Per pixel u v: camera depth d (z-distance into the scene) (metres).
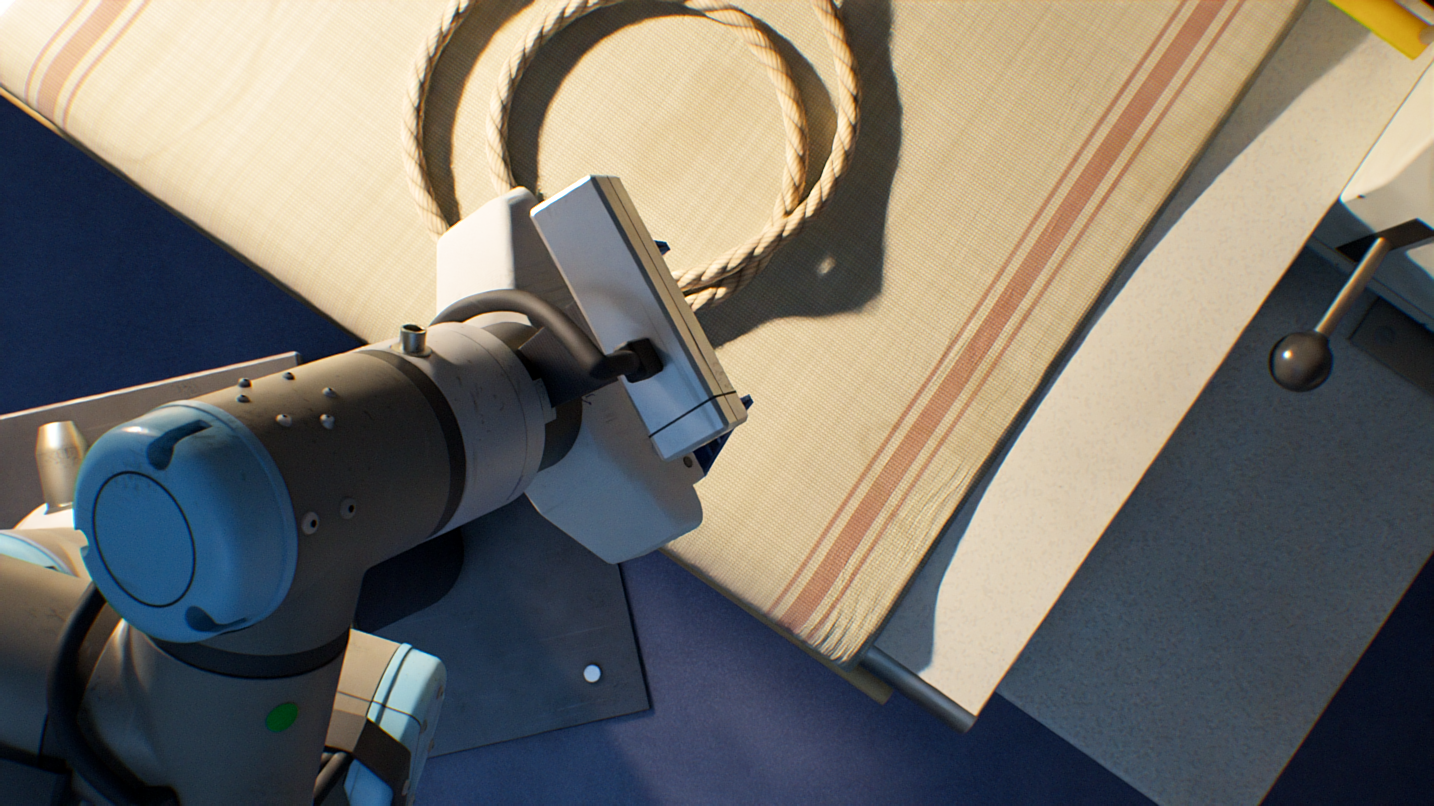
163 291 1.816
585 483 0.596
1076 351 0.909
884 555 0.901
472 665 1.791
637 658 1.791
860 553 0.900
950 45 0.913
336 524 0.478
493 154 0.900
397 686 0.692
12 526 0.876
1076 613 1.008
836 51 0.903
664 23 0.914
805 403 0.905
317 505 0.471
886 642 0.904
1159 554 1.009
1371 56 0.915
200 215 0.916
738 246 0.893
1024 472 0.907
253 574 0.455
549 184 0.911
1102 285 0.909
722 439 0.661
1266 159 0.913
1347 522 1.010
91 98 0.906
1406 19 0.868
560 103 0.912
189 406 0.468
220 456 0.453
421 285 0.904
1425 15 0.916
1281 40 0.905
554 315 0.520
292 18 0.913
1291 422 1.012
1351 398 1.013
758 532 0.897
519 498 1.797
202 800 0.507
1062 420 0.908
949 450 0.906
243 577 0.452
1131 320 0.910
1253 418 1.012
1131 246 0.909
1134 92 0.912
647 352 0.534
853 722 1.802
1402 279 0.956
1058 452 0.907
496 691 1.790
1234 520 1.010
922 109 0.912
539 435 0.557
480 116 0.912
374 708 0.683
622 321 0.544
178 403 0.470
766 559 0.897
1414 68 0.915
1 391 1.812
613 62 0.913
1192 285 0.910
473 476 0.530
